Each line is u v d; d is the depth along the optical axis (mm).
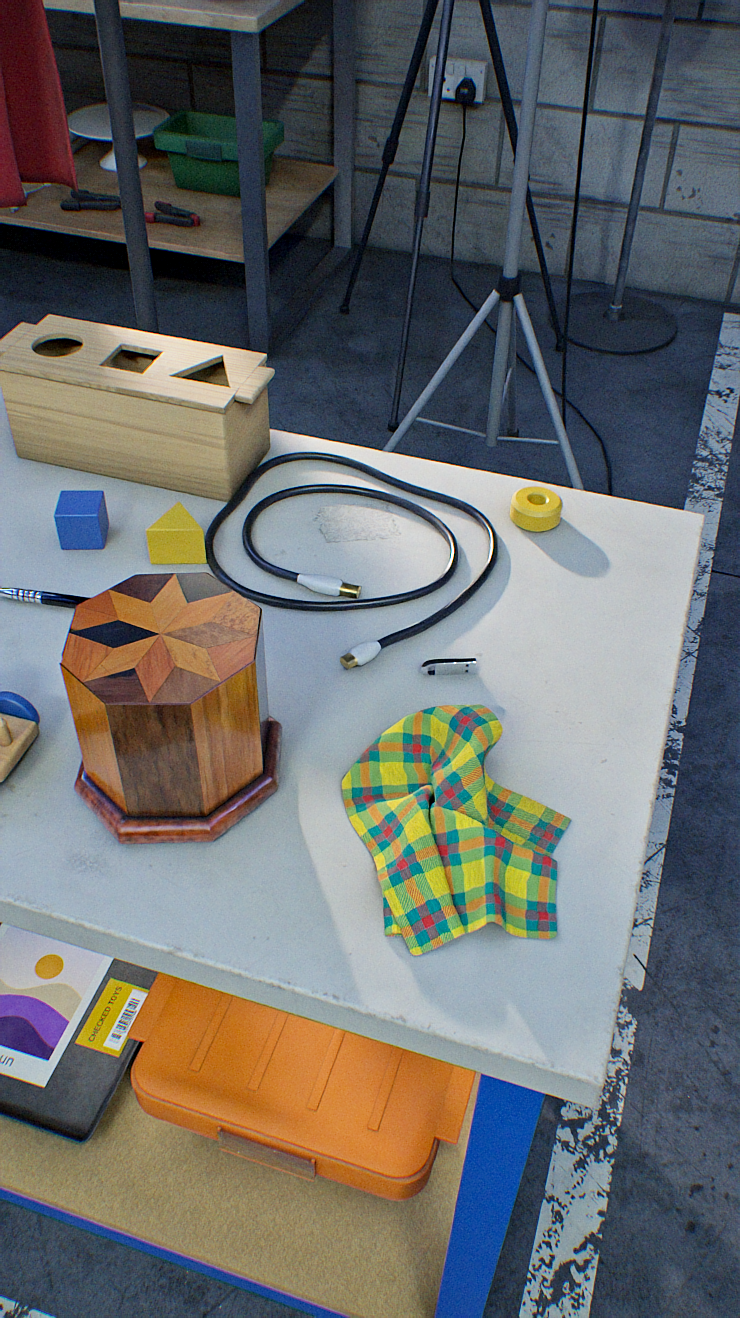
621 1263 1296
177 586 669
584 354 2854
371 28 2887
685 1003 1538
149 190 2932
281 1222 1113
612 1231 1321
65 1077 1212
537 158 2973
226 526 902
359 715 753
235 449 904
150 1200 1125
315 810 694
